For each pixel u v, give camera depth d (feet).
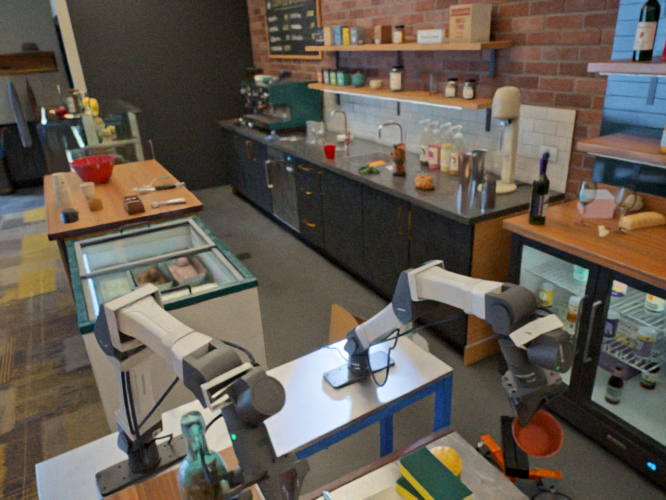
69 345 10.727
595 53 7.997
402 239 10.133
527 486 6.850
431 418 8.144
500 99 8.686
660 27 7.056
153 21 18.637
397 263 10.512
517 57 9.322
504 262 8.906
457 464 3.526
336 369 4.521
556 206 8.228
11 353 10.559
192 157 20.959
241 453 2.380
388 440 5.716
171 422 4.047
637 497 6.603
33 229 17.867
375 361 4.600
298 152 13.439
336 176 12.013
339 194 12.093
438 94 11.075
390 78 12.914
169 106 19.874
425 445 3.830
